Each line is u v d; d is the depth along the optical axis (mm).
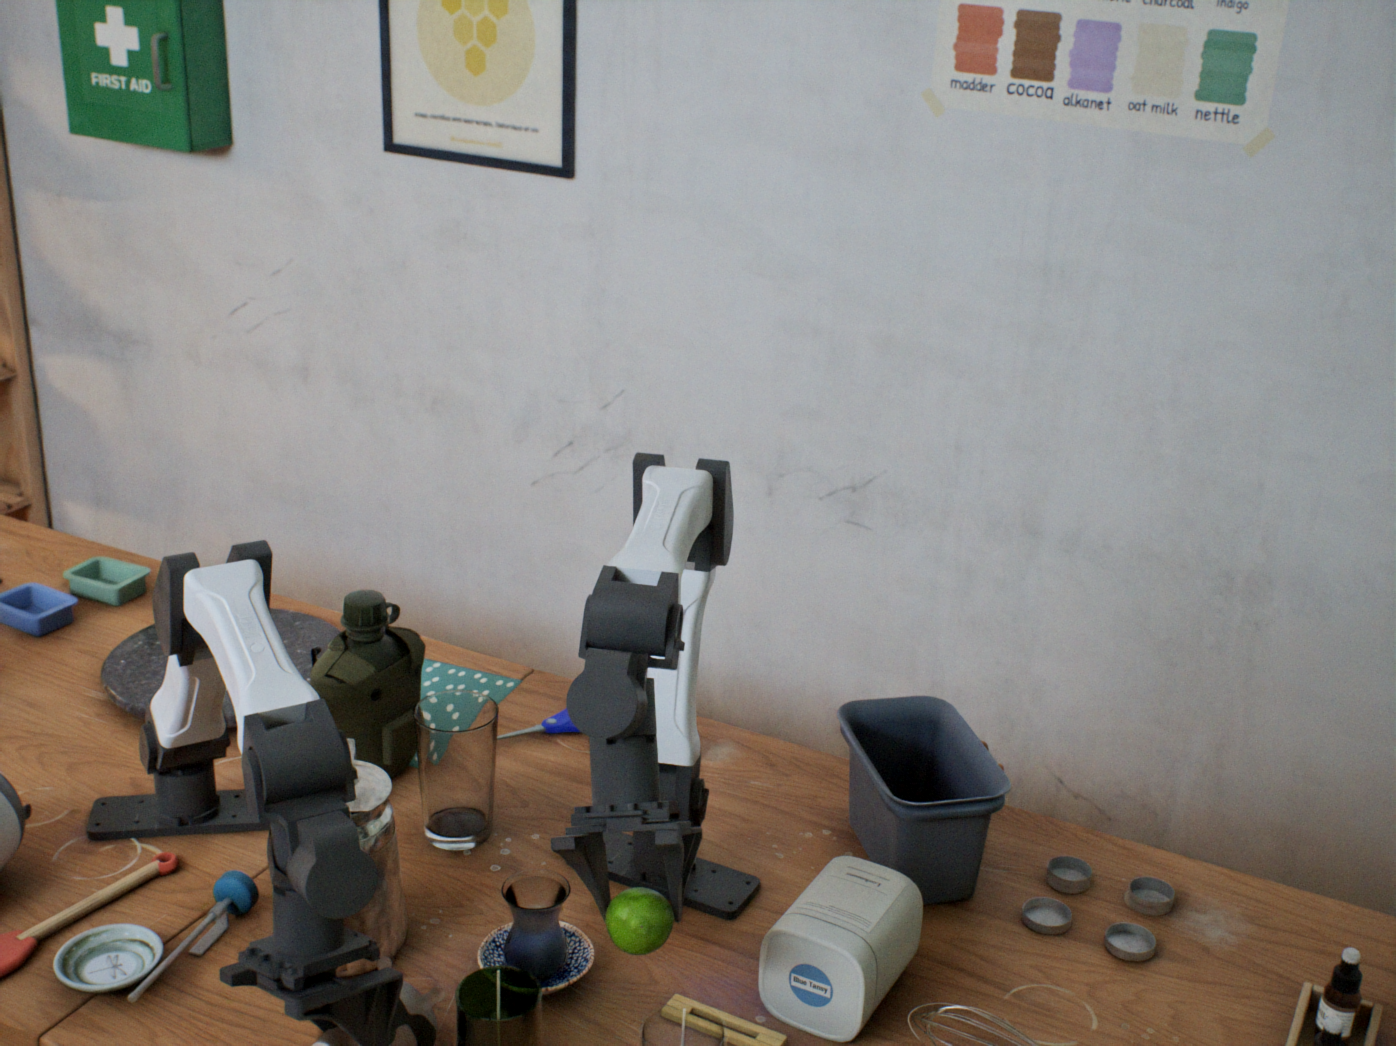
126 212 3415
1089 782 2838
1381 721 2572
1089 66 2446
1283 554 2555
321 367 3314
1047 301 2593
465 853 1774
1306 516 2520
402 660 1862
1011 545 2758
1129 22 2400
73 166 3440
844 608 2946
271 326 3339
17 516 3858
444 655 2185
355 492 3383
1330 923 1721
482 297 3080
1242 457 2535
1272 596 2585
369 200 3124
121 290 3495
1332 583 2536
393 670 1848
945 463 2764
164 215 3371
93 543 2465
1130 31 2404
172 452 3586
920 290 2683
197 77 3106
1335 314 2405
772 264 2787
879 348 2749
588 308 2982
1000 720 2877
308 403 3362
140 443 3622
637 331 2951
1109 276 2536
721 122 2744
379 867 1556
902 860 1684
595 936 1652
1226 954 1666
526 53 2858
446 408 3205
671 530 1497
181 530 3654
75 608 2267
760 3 2645
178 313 3443
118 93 3153
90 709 2020
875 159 2644
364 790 1543
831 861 1618
